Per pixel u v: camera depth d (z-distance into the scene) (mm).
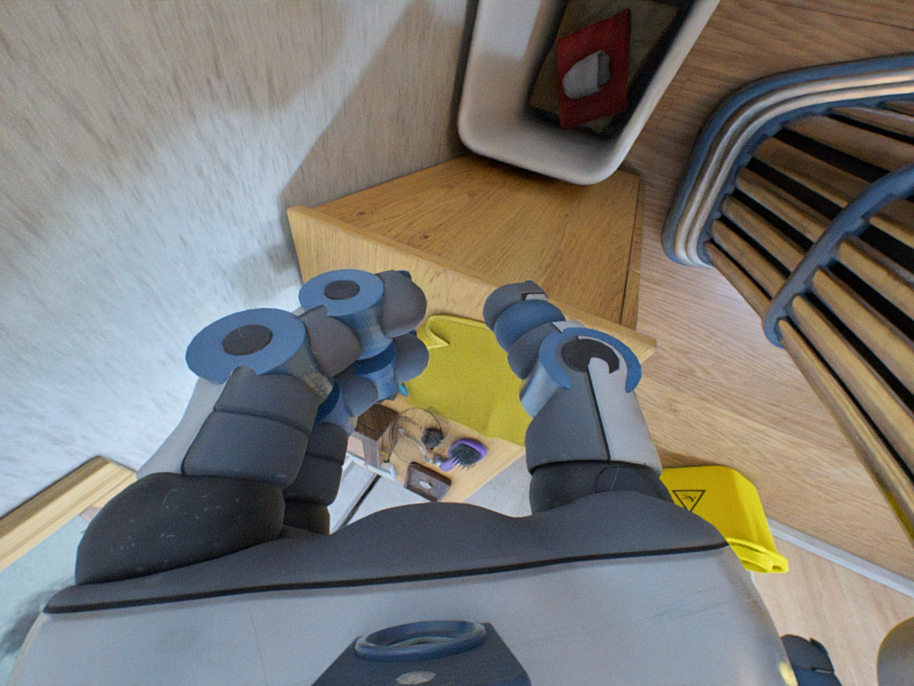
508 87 645
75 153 209
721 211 679
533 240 443
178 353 352
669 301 1123
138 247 267
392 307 80
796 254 438
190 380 386
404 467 913
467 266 358
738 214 611
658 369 1351
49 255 223
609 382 74
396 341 106
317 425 84
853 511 1475
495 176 636
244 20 252
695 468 1699
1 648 332
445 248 380
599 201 642
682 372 1313
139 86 219
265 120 306
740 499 1464
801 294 422
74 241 231
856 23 599
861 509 1446
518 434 503
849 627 1456
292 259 432
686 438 1581
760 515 1454
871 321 310
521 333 95
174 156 257
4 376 235
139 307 292
